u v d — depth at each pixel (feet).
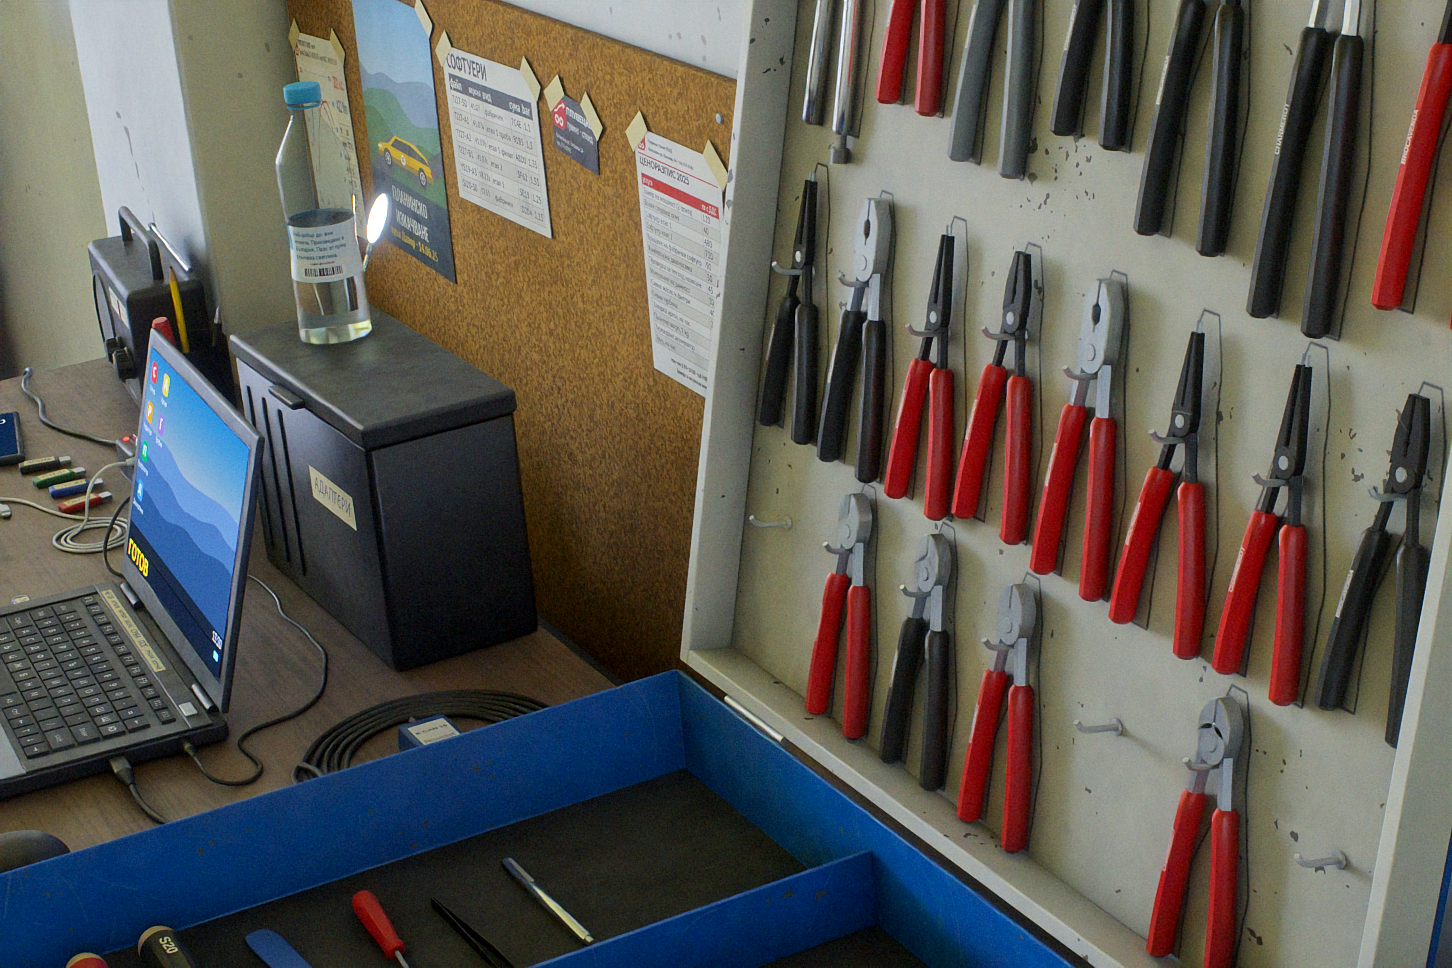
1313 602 4.536
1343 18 4.401
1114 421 4.977
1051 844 5.241
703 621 6.287
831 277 5.866
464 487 7.252
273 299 9.874
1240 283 4.662
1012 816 5.274
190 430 7.328
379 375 7.440
